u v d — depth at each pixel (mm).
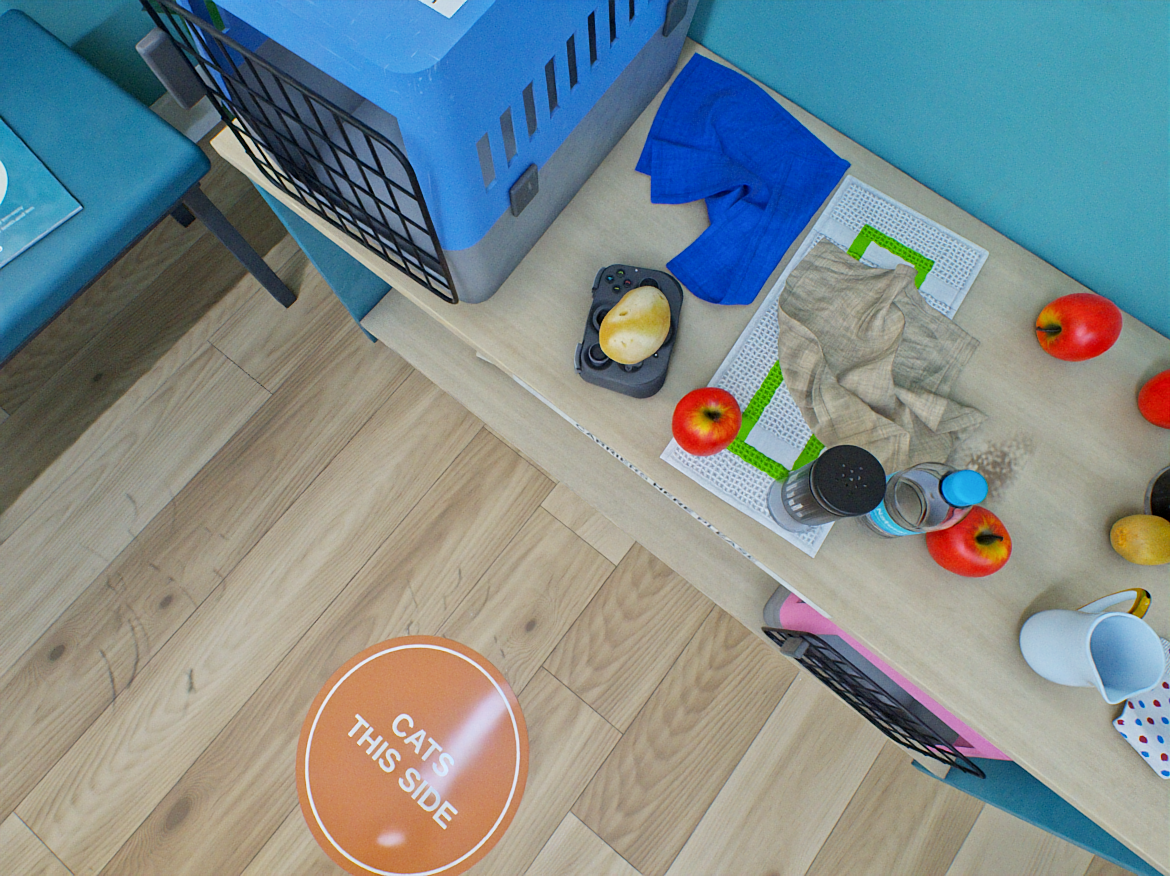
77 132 858
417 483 1190
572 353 656
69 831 1042
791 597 909
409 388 1236
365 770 1068
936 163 694
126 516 1170
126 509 1173
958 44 586
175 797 1056
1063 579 604
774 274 681
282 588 1141
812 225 696
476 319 665
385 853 1037
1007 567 607
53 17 1033
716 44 756
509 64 449
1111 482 628
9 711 1086
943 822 1057
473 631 1125
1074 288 680
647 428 637
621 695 1101
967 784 932
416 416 1222
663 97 735
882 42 629
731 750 1081
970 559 555
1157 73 509
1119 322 606
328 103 423
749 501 617
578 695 1101
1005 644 589
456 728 1085
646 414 641
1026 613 596
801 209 685
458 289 634
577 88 539
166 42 486
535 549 1162
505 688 1101
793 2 655
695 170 698
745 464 626
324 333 1262
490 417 1119
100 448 1201
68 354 1247
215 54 552
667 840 1047
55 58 887
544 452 1104
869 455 505
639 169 708
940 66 612
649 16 573
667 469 627
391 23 400
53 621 1123
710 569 1057
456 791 1061
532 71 475
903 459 598
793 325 626
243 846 1039
